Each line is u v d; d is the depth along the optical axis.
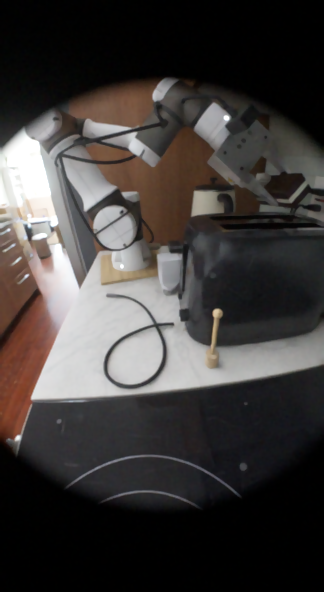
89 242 0.758
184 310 0.337
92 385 0.278
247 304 0.273
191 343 0.338
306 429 0.201
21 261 1.896
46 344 1.559
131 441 0.210
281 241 0.229
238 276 0.248
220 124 0.289
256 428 0.212
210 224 0.279
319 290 0.274
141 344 0.341
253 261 0.237
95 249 0.777
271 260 0.238
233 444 0.200
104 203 0.369
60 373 0.296
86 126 0.368
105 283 0.521
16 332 1.691
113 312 0.422
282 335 0.320
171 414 0.236
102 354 0.326
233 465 0.182
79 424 0.226
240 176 0.328
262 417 0.222
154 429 0.221
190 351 0.323
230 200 0.449
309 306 0.289
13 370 1.336
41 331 1.695
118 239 0.401
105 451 0.201
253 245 0.228
